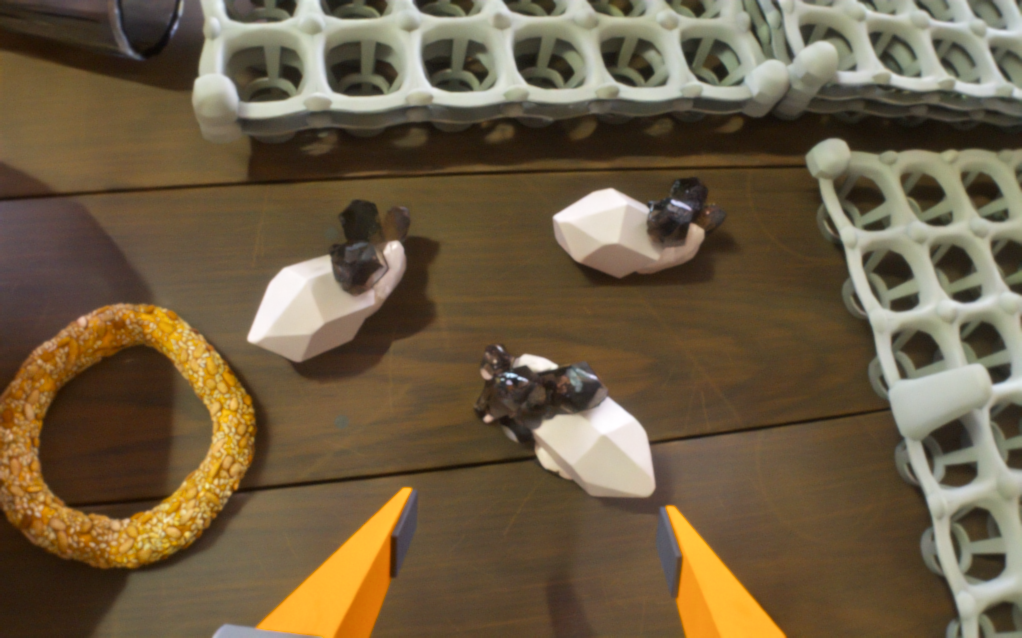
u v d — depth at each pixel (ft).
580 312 1.286
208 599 1.012
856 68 1.419
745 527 1.203
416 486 1.127
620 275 1.283
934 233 1.364
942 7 1.561
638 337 1.290
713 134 1.487
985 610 1.178
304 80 1.192
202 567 1.025
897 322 1.270
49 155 1.200
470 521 1.124
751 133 1.509
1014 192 1.460
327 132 1.317
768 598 1.167
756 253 1.403
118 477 1.045
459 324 1.236
